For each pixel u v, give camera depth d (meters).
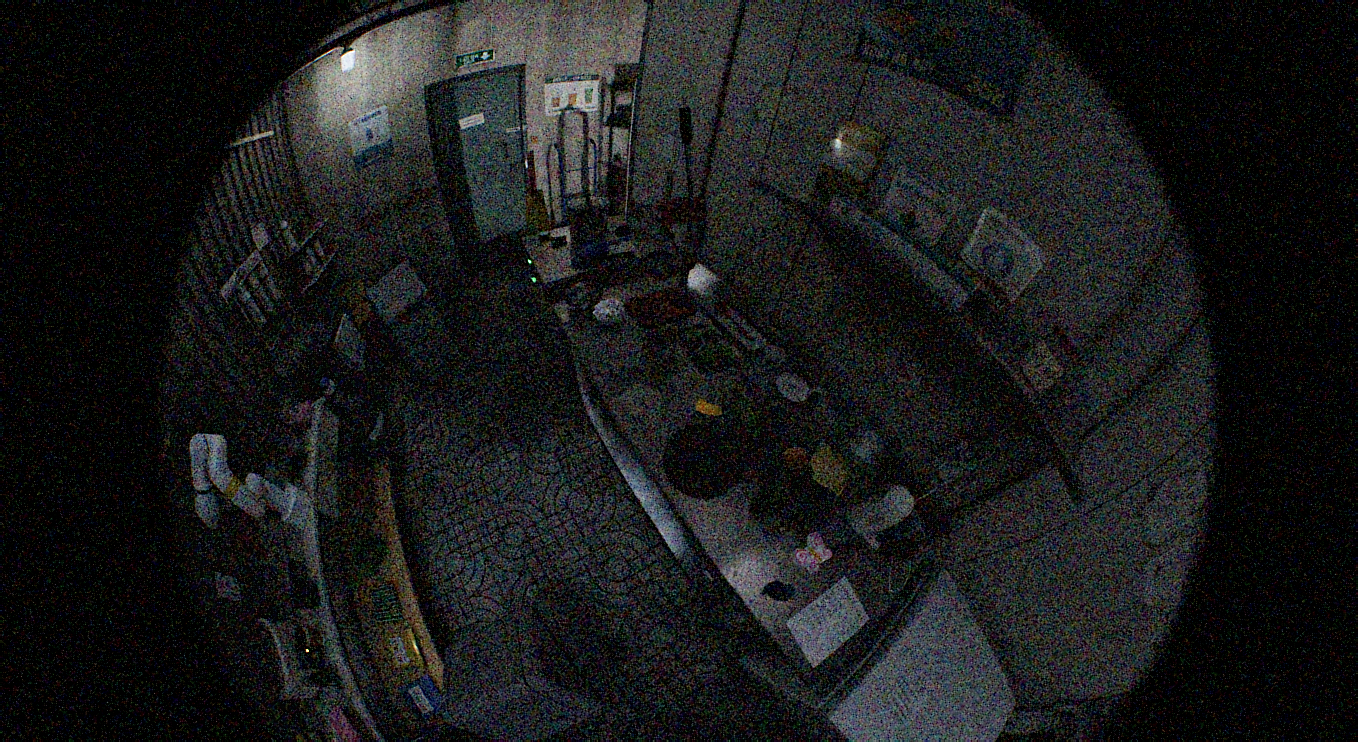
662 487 0.703
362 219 1.162
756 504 0.710
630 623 1.177
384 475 1.107
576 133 1.862
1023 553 0.434
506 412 1.674
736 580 0.604
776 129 0.593
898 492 0.566
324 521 0.511
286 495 0.363
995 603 0.519
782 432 0.837
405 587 0.854
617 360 0.895
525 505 1.402
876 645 0.578
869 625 0.553
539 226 1.448
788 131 0.572
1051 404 0.278
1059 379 0.298
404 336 1.286
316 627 0.259
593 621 1.153
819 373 0.901
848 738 0.375
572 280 1.044
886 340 0.689
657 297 1.068
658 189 1.168
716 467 0.726
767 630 0.544
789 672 0.737
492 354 1.900
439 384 1.695
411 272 1.203
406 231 1.579
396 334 1.222
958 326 0.327
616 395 0.826
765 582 0.607
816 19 0.242
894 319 0.641
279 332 0.563
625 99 1.763
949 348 0.539
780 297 0.948
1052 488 0.351
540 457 1.561
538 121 1.570
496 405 1.688
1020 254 0.251
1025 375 0.284
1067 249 0.188
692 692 1.013
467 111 1.130
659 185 1.147
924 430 0.681
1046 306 0.284
